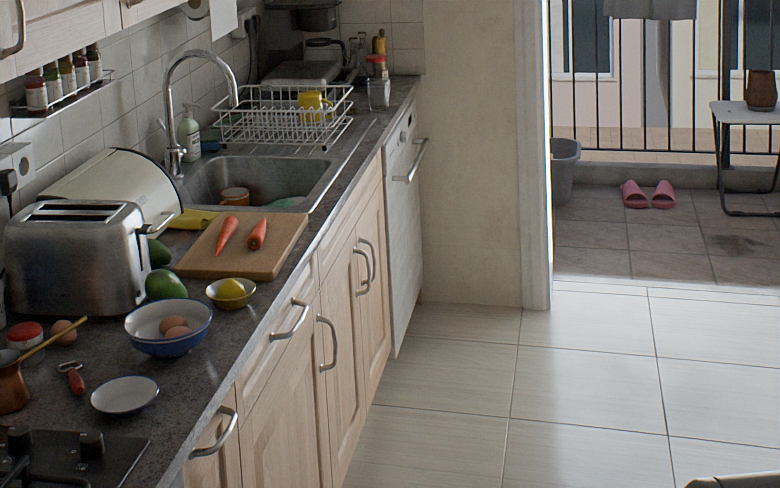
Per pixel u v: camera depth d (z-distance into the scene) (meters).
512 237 3.807
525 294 3.827
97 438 1.523
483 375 3.395
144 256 2.025
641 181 5.016
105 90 2.596
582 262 4.209
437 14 3.717
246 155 2.929
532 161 3.716
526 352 3.525
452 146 3.800
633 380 3.322
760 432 3.028
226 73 2.668
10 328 1.838
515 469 2.906
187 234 2.369
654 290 3.931
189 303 1.894
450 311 3.850
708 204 4.758
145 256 2.031
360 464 2.967
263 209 2.491
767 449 2.950
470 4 3.678
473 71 3.723
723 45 4.815
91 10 1.832
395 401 3.273
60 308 1.967
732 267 4.098
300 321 2.125
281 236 2.263
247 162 2.923
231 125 2.990
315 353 2.403
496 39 3.678
